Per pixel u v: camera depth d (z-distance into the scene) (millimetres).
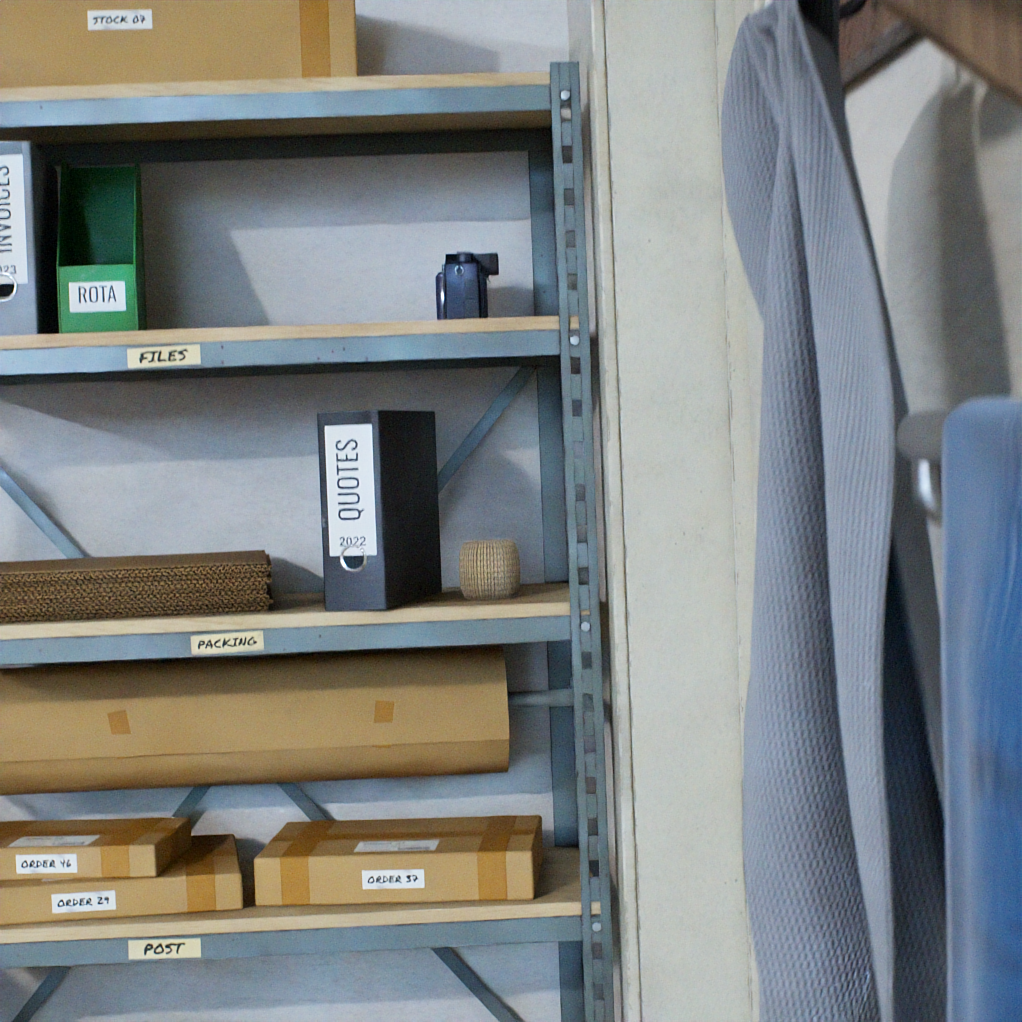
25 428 2994
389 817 3039
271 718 2814
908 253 1210
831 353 965
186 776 2835
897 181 1228
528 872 2677
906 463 982
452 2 3016
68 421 2998
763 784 1021
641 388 2594
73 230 2912
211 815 3024
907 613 967
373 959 3043
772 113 1080
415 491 2771
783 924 1018
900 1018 969
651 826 2608
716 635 2607
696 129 2590
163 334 2609
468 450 3005
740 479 2592
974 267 1082
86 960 2620
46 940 2618
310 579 3024
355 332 2623
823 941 1016
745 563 2595
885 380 926
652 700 2604
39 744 2794
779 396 1004
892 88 1230
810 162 980
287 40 2646
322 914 2641
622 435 2594
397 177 3018
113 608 2644
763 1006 1027
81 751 2798
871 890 945
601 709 2649
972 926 722
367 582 2621
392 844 2750
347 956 3041
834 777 1013
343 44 2655
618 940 2848
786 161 1003
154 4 2624
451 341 2629
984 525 722
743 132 1091
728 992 2619
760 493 1017
